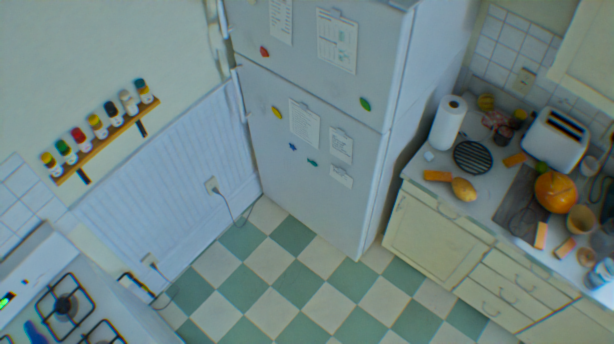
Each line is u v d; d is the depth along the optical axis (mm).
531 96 1650
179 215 2061
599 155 1546
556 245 1392
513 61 1601
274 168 2165
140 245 1914
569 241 1382
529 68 1566
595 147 1539
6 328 1253
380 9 984
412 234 1989
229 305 2207
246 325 2140
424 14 1037
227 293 2249
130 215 1740
